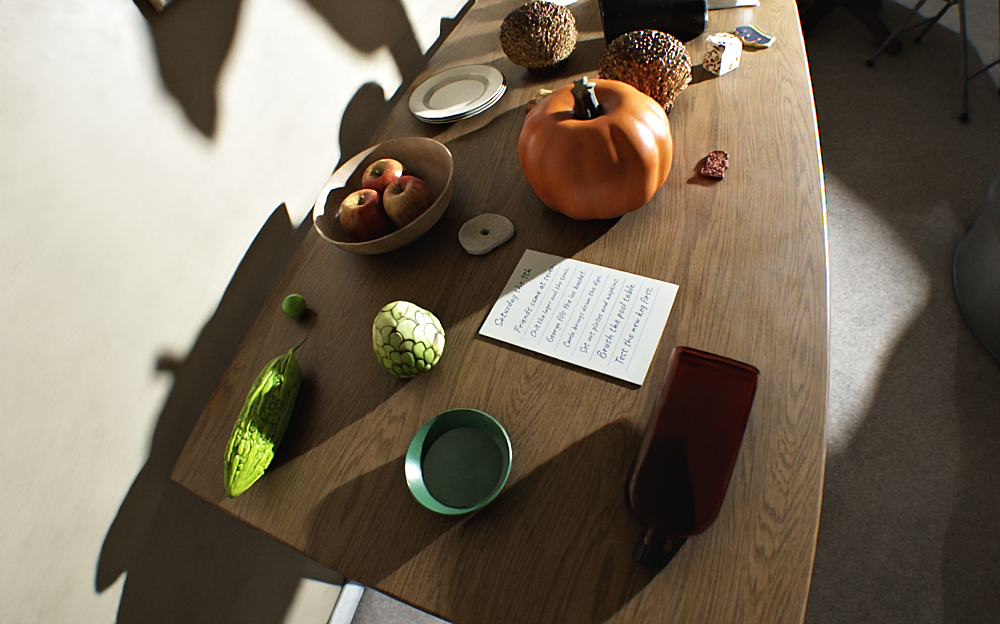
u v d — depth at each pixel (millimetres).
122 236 587
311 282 783
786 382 495
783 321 533
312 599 1048
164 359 674
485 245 707
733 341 539
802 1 2159
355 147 993
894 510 954
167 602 694
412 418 601
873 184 1449
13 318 465
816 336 511
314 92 861
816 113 1694
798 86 737
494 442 549
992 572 790
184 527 726
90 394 569
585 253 664
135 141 577
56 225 500
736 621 389
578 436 533
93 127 519
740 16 896
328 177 939
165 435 686
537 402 568
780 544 413
